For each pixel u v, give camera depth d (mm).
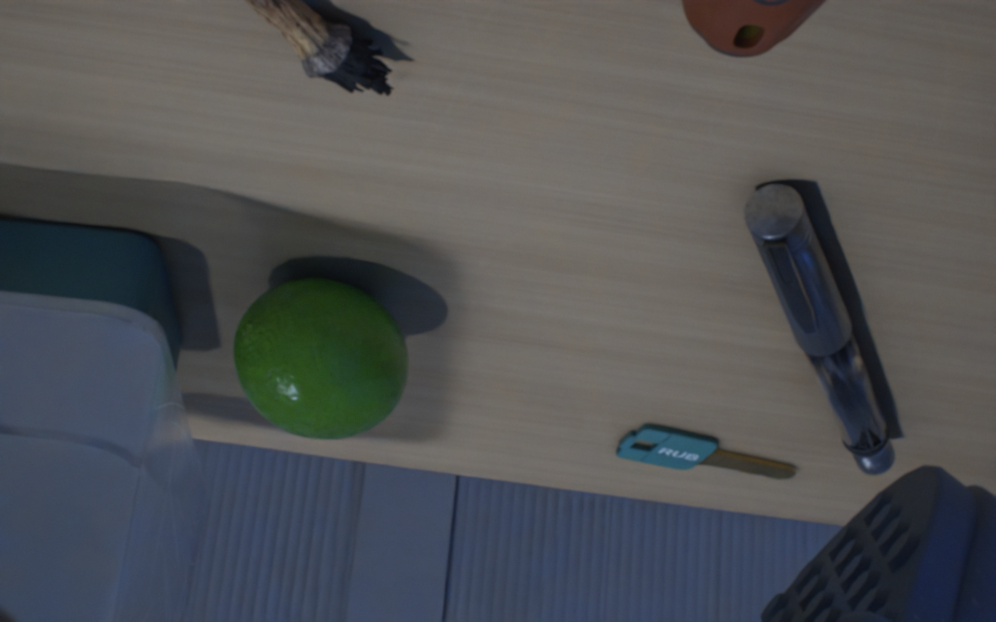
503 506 677
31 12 327
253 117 354
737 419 470
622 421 478
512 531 673
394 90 341
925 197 359
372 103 346
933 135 338
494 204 378
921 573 104
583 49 323
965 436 467
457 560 665
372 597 652
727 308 412
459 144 357
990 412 452
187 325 447
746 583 679
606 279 404
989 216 363
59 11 326
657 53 322
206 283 424
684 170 358
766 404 460
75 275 395
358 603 651
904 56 316
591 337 433
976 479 494
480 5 313
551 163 360
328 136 358
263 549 655
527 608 661
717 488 517
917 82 322
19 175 384
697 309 414
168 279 424
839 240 378
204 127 359
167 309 423
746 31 280
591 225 382
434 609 654
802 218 354
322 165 369
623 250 391
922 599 103
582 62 327
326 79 323
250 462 669
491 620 657
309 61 318
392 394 408
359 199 381
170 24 327
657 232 382
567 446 498
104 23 328
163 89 347
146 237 403
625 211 375
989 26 305
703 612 671
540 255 397
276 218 392
